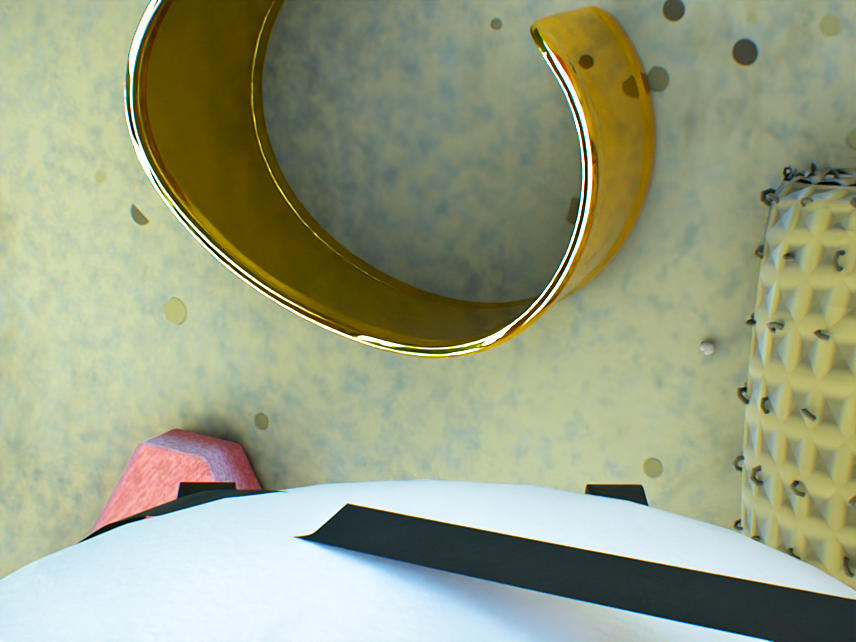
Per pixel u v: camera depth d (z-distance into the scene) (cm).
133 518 11.8
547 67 25.6
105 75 28.8
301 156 27.6
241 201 26.5
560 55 22.4
